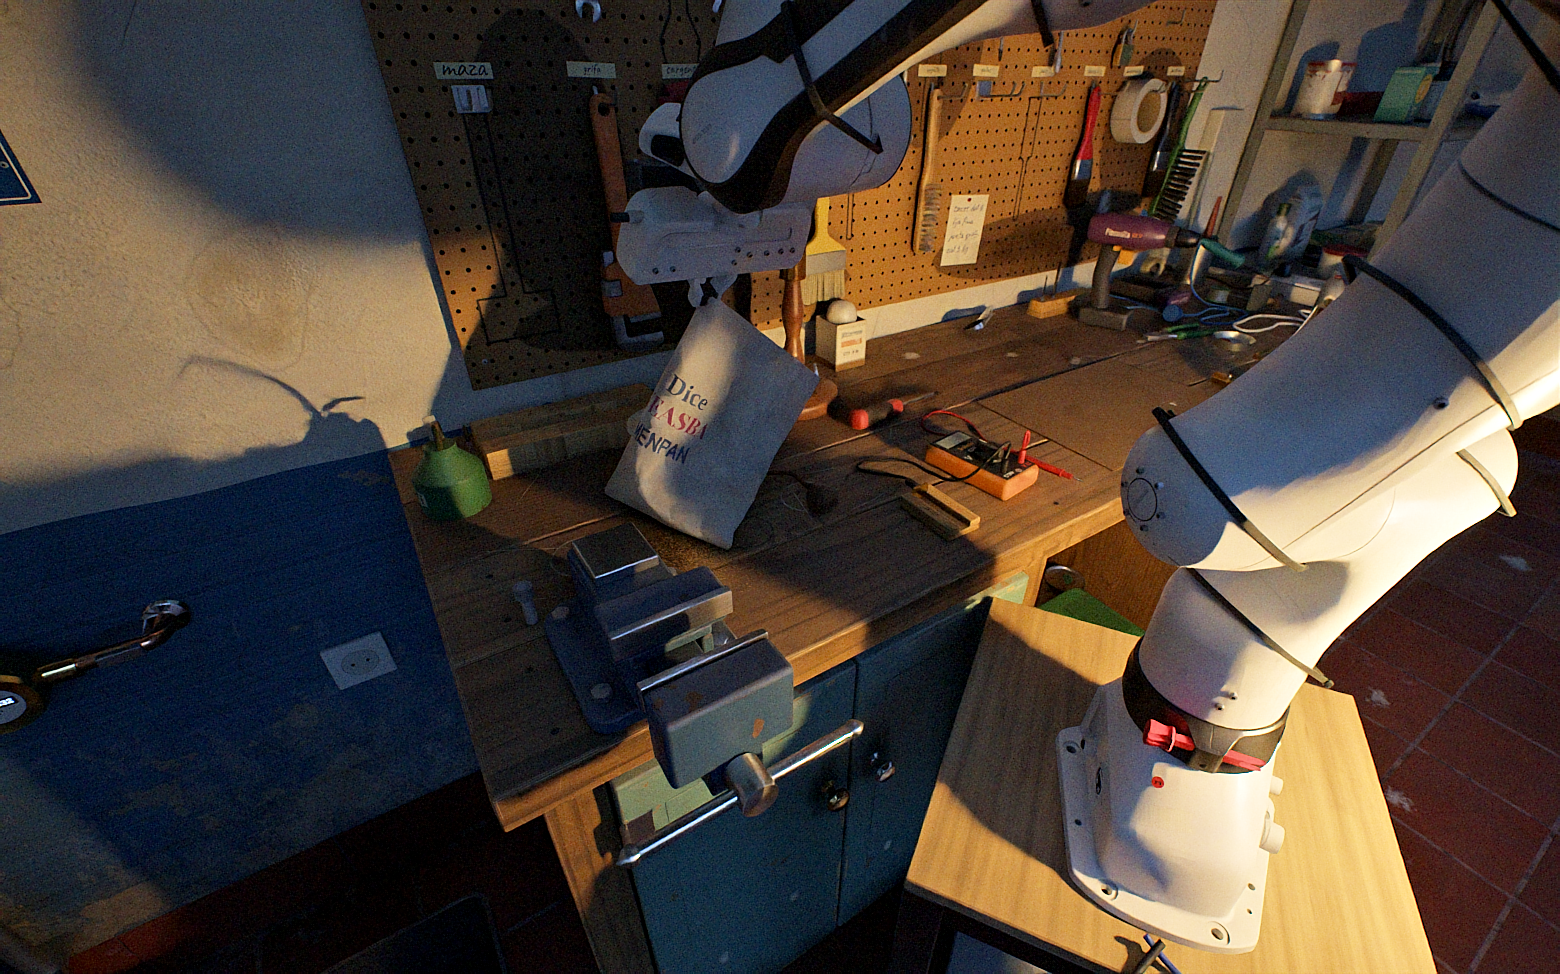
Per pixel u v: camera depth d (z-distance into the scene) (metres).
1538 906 1.275
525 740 0.554
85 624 0.852
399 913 1.242
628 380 1.109
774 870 0.880
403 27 0.736
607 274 0.944
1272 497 0.380
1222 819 0.512
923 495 0.849
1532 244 0.284
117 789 0.968
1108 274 1.391
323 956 1.182
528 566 0.743
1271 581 0.488
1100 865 0.553
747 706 0.459
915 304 1.386
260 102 0.719
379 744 1.173
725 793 0.464
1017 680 0.732
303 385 0.861
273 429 0.866
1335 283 1.270
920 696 0.877
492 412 1.011
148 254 0.726
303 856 1.191
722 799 0.459
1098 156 1.446
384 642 1.077
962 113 1.198
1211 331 1.383
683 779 0.458
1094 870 0.553
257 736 1.045
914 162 1.191
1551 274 0.285
